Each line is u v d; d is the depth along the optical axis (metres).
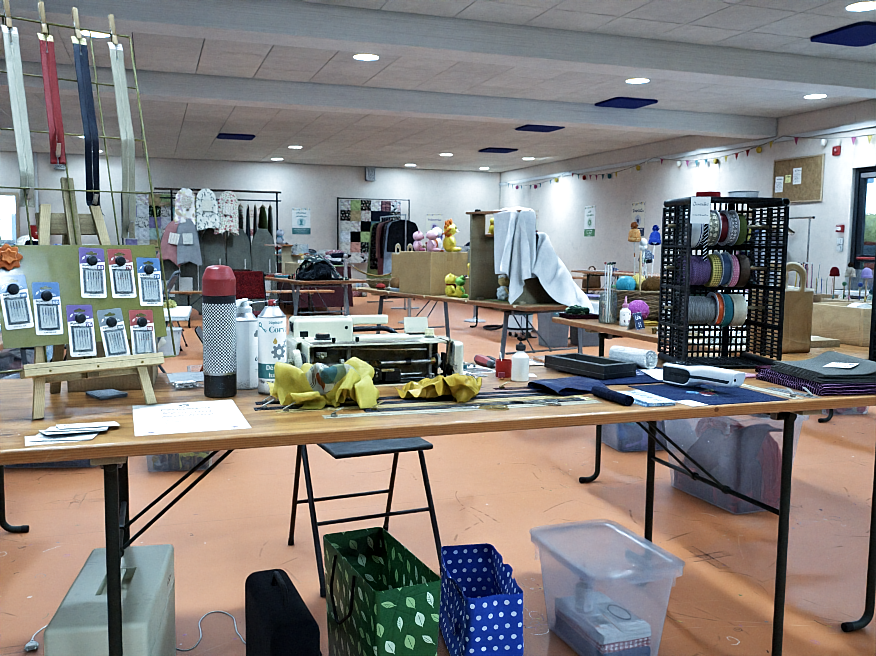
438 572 2.814
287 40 6.265
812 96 9.663
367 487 3.784
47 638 1.646
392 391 1.988
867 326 3.000
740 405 1.882
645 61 7.084
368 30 6.286
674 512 3.479
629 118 10.541
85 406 1.766
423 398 1.889
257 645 1.925
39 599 2.566
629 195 14.811
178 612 2.488
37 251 1.675
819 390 2.003
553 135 13.382
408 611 1.883
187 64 8.331
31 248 1.668
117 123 12.598
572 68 7.135
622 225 15.052
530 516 3.406
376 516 2.774
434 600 1.908
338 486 3.794
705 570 2.859
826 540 3.167
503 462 4.246
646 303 3.846
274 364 1.918
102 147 15.886
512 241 4.869
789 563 2.931
